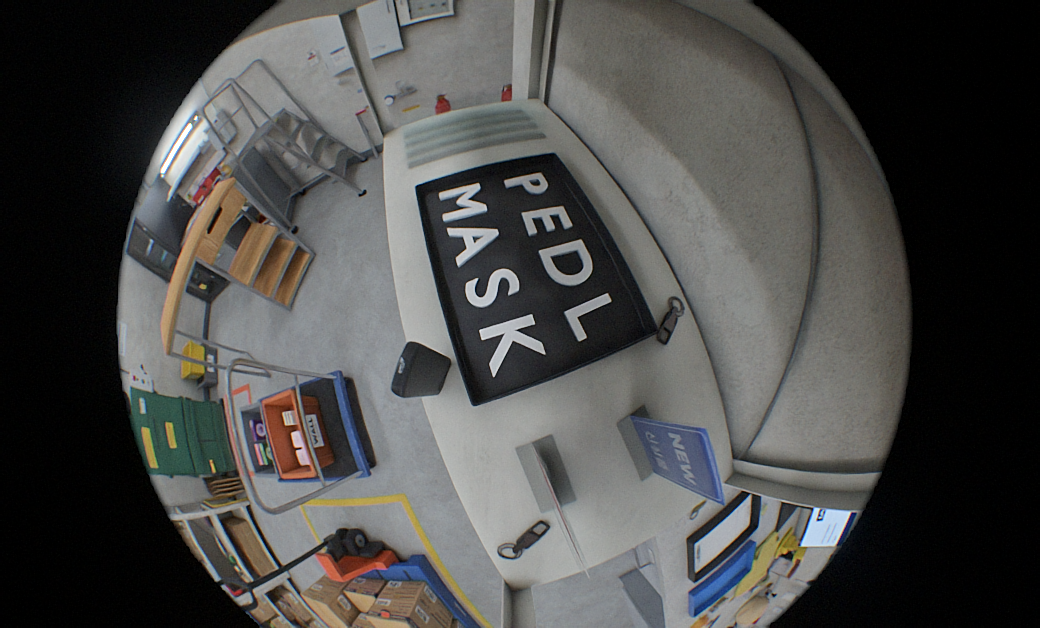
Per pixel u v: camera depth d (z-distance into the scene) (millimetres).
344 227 1514
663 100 212
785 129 75
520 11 290
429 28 774
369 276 1405
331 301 1355
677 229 325
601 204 384
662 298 340
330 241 1482
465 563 949
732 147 161
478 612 799
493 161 407
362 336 1302
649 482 266
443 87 1377
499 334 309
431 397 295
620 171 396
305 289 1375
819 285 112
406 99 1356
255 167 928
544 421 291
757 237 186
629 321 324
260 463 717
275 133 903
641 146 311
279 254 1174
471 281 327
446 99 1379
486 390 296
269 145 929
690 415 292
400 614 453
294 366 1226
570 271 342
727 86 108
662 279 349
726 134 158
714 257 271
